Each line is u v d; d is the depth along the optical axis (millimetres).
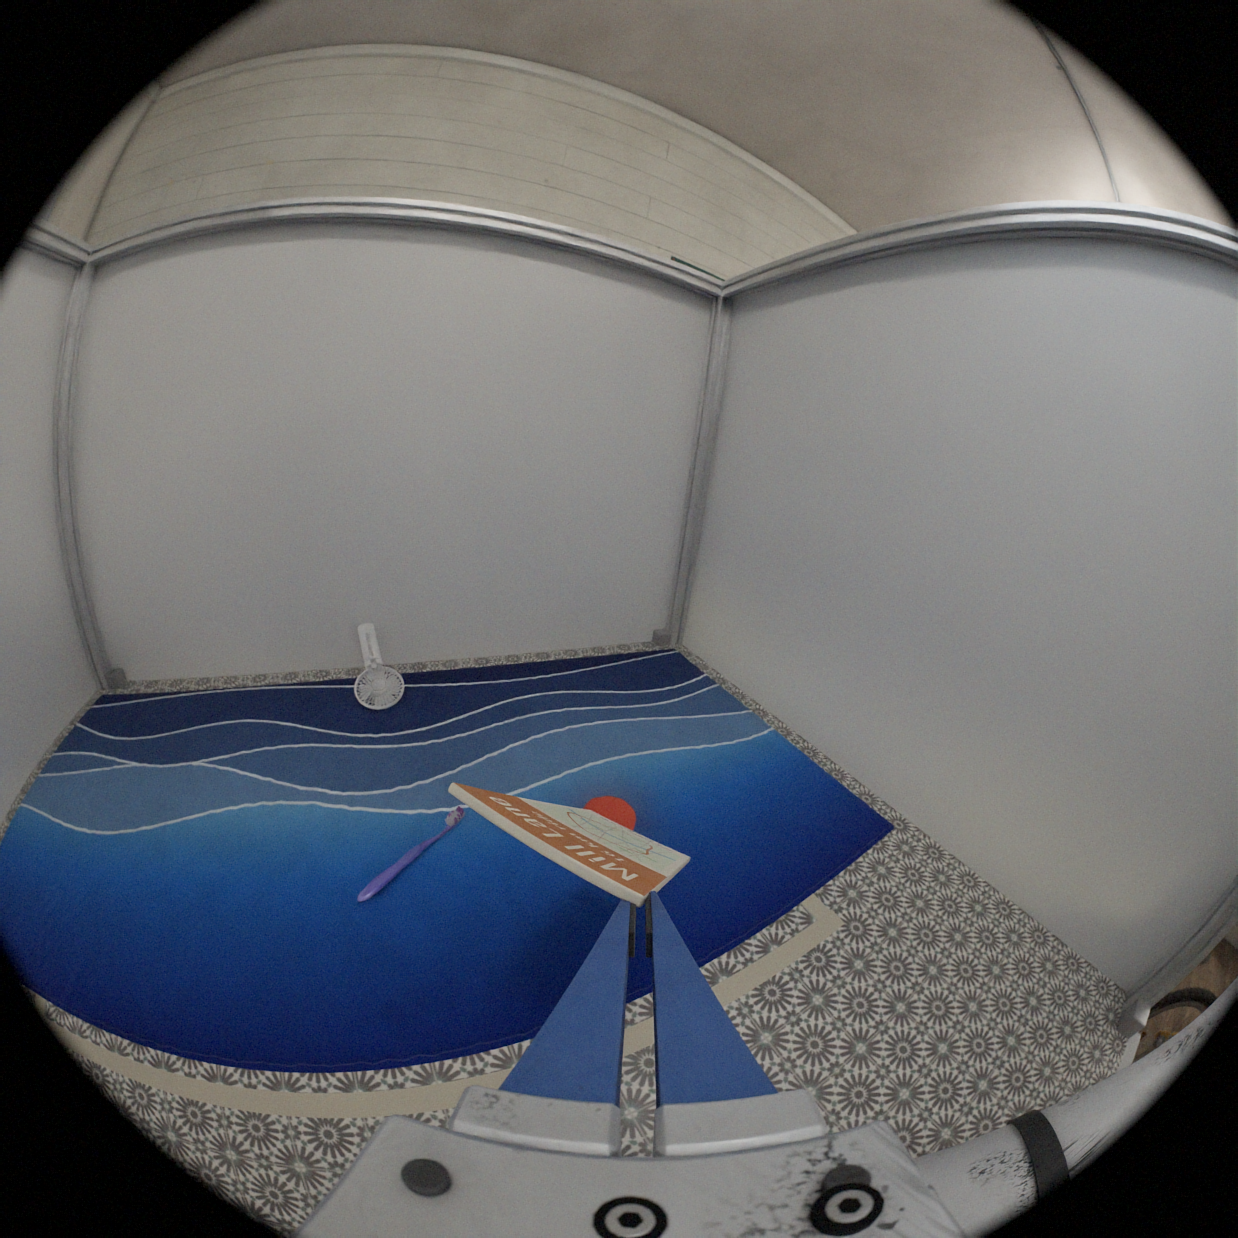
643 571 1042
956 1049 200
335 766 517
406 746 598
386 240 507
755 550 864
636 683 905
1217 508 151
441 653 874
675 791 599
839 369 616
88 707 385
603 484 907
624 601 1049
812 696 742
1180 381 157
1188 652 199
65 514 316
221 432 499
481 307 645
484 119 729
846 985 305
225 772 429
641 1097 206
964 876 426
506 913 373
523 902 390
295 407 559
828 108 721
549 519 881
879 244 448
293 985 220
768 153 1082
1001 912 353
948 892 405
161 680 553
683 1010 67
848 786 630
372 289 539
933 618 522
